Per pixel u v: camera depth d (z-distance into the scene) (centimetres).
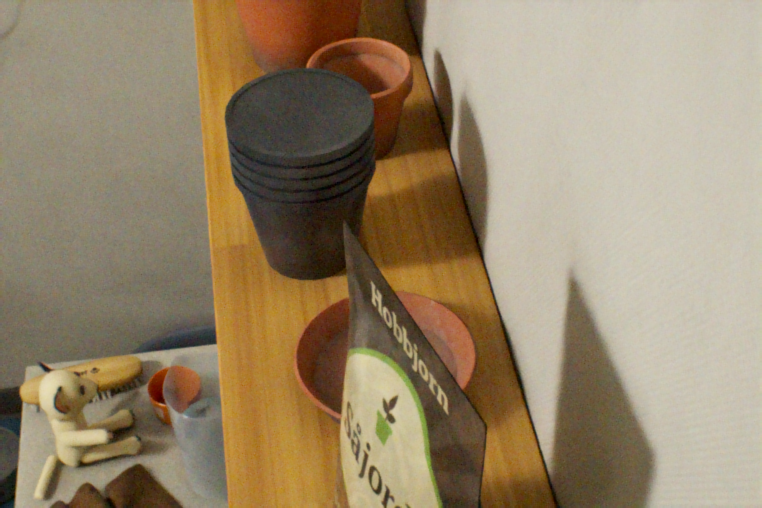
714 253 49.8
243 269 101.3
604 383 68.7
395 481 68.2
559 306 77.2
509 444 87.7
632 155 59.0
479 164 98.8
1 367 286.0
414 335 63.8
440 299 98.2
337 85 95.8
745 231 46.3
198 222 265.4
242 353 94.6
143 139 249.1
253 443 88.4
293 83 96.1
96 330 282.3
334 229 96.0
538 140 77.8
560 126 71.9
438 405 63.8
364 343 70.4
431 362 62.7
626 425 65.3
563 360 77.8
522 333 89.5
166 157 252.8
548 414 84.0
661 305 57.2
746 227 46.2
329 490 85.3
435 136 113.3
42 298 273.6
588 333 70.9
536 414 87.9
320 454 87.5
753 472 48.3
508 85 84.7
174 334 281.0
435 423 64.8
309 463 87.0
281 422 89.7
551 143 74.5
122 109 243.7
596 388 70.6
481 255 102.6
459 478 63.2
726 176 47.6
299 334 95.9
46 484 167.3
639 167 58.1
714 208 49.2
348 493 75.1
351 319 72.1
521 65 80.1
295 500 84.8
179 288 277.3
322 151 89.9
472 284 99.4
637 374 62.3
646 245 58.4
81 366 179.2
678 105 52.0
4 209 256.0
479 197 100.5
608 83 61.5
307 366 91.7
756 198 45.0
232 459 87.4
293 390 91.8
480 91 94.9
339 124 92.2
